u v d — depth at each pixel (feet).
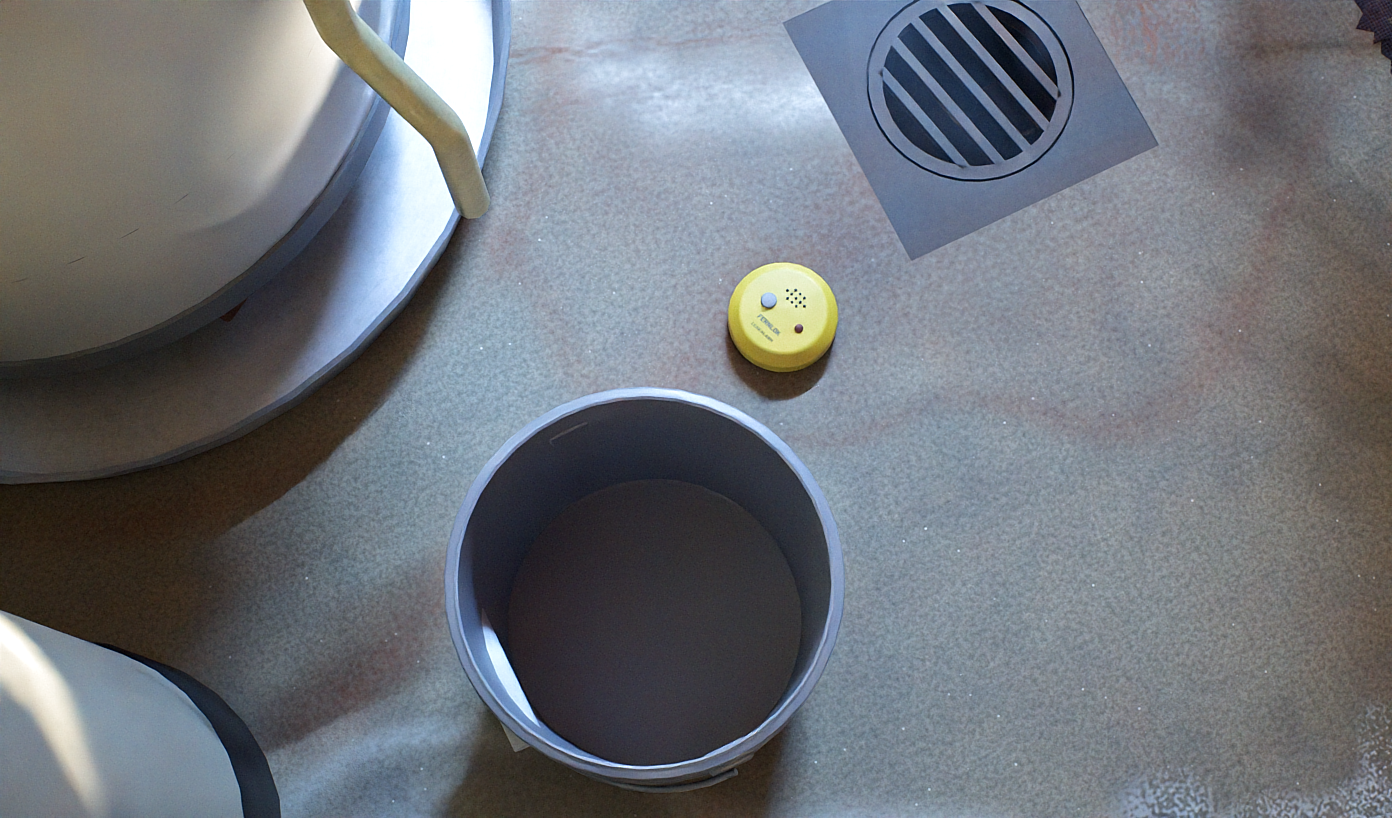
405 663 4.586
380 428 4.696
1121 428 4.691
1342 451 4.679
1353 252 4.777
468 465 4.678
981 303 4.753
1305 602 4.607
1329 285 4.760
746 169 4.820
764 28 4.893
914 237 4.787
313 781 4.531
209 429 4.686
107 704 3.452
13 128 3.215
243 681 4.577
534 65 4.876
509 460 3.969
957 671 4.579
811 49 4.884
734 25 4.895
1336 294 4.756
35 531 4.648
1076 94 4.860
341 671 4.582
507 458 3.947
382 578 4.625
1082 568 4.625
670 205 4.803
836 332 4.739
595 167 4.822
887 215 4.798
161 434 4.684
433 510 4.657
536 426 3.960
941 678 4.576
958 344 4.733
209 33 3.439
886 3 4.908
